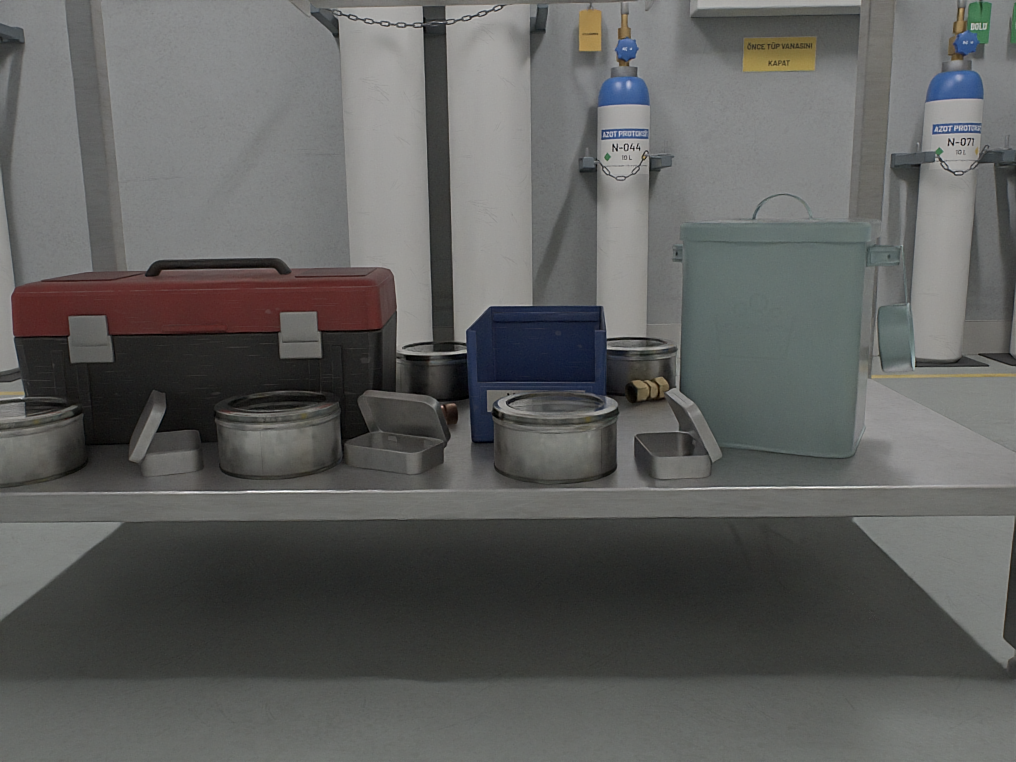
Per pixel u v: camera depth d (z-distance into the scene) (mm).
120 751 776
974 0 2460
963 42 2325
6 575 1153
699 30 2489
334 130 2561
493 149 2313
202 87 2545
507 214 2354
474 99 2294
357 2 1167
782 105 2524
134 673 906
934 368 2447
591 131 2548
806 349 903
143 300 967
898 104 2517
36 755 772
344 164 2579
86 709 842
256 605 1056
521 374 1198
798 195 2571
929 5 2465
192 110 2558
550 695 854
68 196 2612
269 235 2623
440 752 768
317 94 2543
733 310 928
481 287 2386
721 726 799
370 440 956
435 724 809
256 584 1114
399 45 2283
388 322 1059
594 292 2637
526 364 1195
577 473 842
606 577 1120
